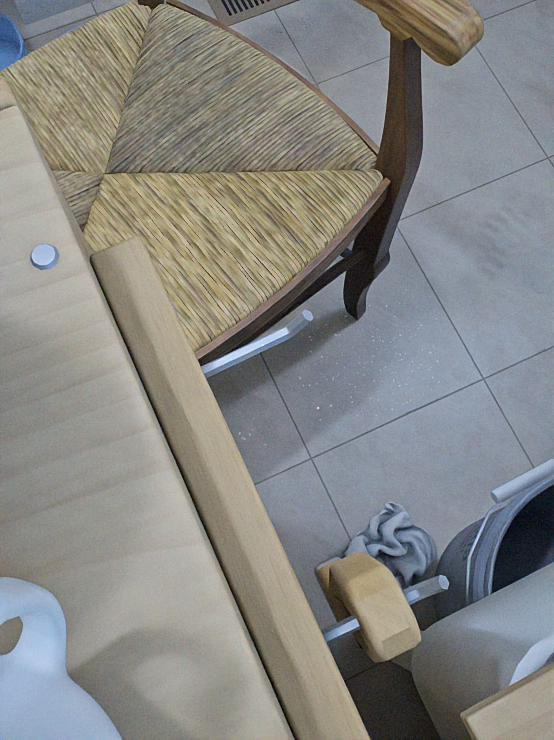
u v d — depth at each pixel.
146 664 0.168
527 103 1.412
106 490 0.179
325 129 0.847
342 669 1.111
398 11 0.632
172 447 0.210
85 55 0.868
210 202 0.827
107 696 0.166
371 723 1.090
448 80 1.424
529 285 1.301
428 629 0.609
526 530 1.172
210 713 0.165
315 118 0.850
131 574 0.174
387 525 1.140
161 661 0.168
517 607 0.458
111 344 0.190
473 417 1.229
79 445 0.183
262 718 0.165
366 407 1.231
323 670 0.193
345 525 1.173
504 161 1.374
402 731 1.087
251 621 0.196
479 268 1.309
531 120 1.401
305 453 1.206
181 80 0.866
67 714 0.131
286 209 0.820
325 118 0.851
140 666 0.168
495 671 0.343
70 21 1.449
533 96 1.417
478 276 1.304
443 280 1.301
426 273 1.304
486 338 1.271
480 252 1.318
